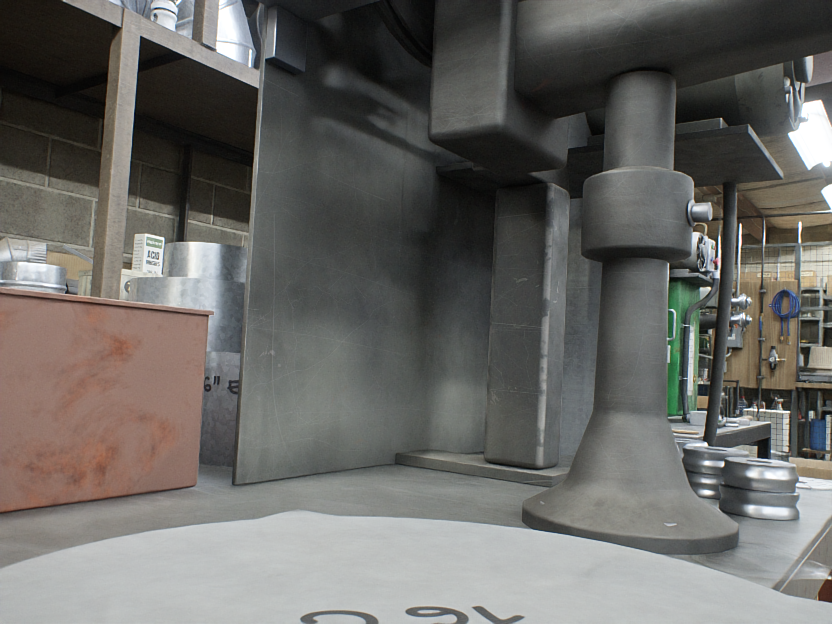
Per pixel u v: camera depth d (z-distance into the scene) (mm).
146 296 908
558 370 771
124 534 451
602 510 499
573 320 1003
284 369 685
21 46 2125
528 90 593
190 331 614
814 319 8201
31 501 503
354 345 767
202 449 757
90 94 2501
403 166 835
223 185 3121
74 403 529
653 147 542
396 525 492
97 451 544
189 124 2774
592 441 539
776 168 802
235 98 2465
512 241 779
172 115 2678
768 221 8631
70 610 303
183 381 608
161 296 898
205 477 670
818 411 8103
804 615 347
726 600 364
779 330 6760
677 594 370
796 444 6619
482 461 793
